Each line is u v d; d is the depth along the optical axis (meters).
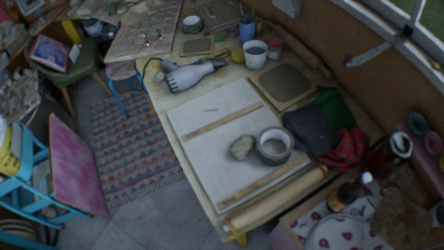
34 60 1.321
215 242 1.245
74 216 1.253
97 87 2.102
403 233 0.506
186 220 1.340
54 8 1.789
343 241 0.545
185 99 0.907
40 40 1.452
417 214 0.528
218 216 0.644
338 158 0.658
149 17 1.266
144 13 1.303
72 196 1.082
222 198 0.663
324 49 0.868
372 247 0.512
